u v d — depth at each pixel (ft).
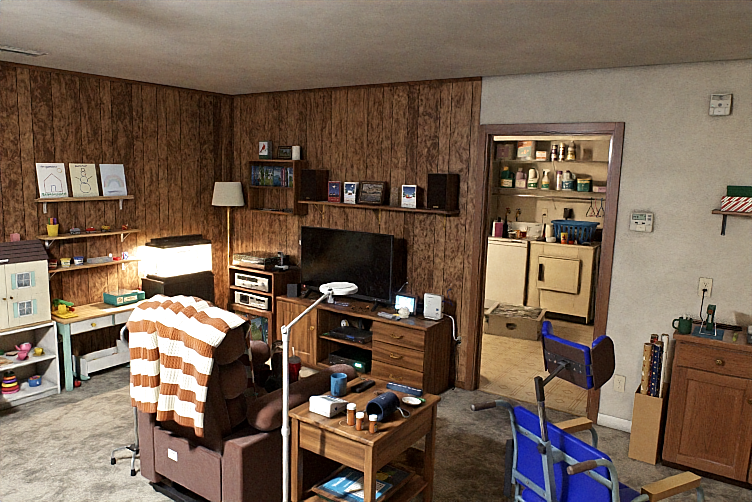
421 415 8.962
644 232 12.040
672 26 8.526
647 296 12.143
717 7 7.477
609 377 6.164
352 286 9.226
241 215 19.118
